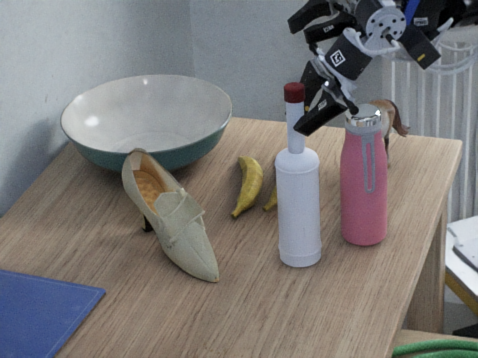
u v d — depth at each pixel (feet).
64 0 7.346
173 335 5.709
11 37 6.784
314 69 5.798
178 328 5.753
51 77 7.301
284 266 6.144
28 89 7.043
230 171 6.991
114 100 7.406
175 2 9.069
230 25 9.331
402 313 5.800
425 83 8.787
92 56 7.810
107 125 7.333
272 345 5.604
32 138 7.160
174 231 6.132
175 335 5.708
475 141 8.895
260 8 9.179
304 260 6.101
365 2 5.568
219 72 9.571
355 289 5.943
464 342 7.007
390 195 6.671
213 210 6.638
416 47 5.624
